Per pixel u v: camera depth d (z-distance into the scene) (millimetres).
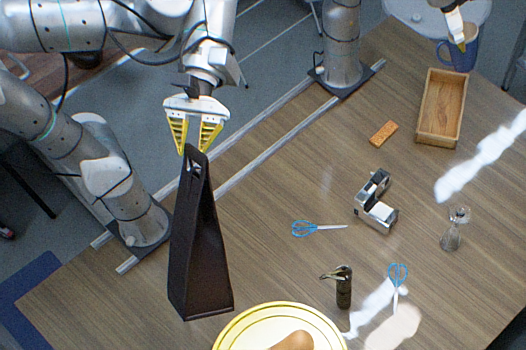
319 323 1228
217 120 1081
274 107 1893
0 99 1026
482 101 1937
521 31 2641
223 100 2942
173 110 1096
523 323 2502
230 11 1066
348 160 1843
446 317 1644
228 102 2937
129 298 1657
